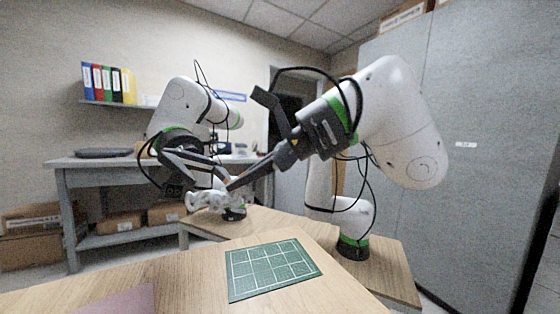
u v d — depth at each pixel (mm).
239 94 2281
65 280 411
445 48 1119
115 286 403
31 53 1449
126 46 1710
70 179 1212
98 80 1462
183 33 1904
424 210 1243
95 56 1623
